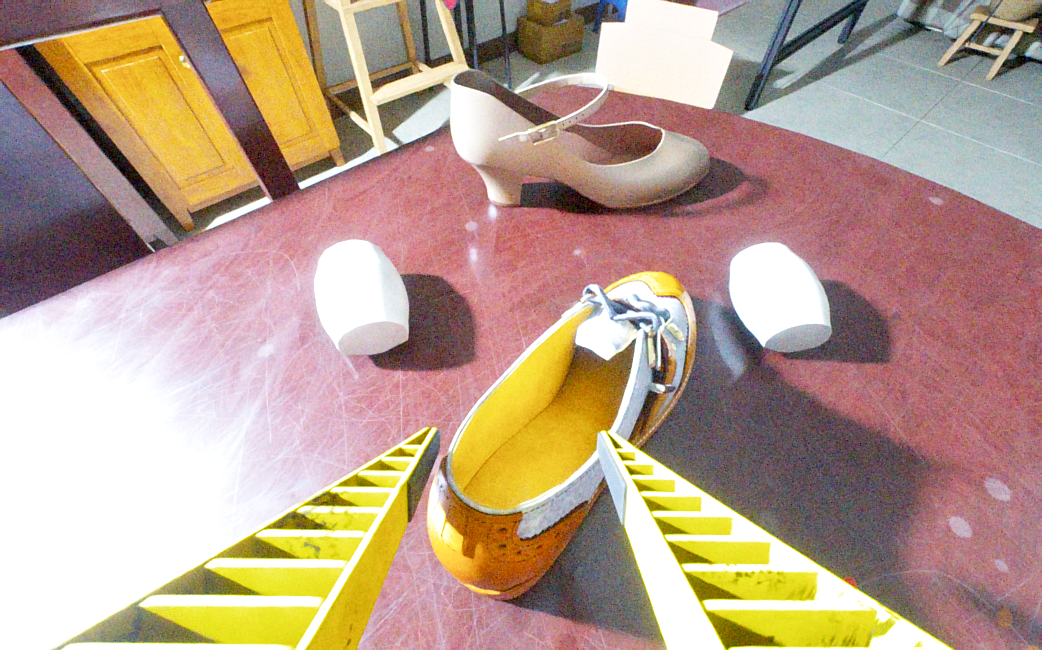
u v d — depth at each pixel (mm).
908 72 2299
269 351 299
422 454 128
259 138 441
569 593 219
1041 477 260
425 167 428
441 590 219
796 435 272
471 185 413
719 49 1654
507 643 207
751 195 414
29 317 312
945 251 374
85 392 278
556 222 385
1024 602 222
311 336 308
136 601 68
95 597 214
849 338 317
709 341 313
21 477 247
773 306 286
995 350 314
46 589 215
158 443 260
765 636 71
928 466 262
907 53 2440
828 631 71
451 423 271
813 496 250
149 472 250
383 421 271
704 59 1699
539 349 195
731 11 2754
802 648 63
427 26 1857
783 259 301
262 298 327
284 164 468
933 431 276
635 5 1674
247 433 265
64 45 1020
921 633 66
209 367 291
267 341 304
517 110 369
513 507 129
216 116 1305
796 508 246
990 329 325
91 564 222
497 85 347
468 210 392
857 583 225
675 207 401
